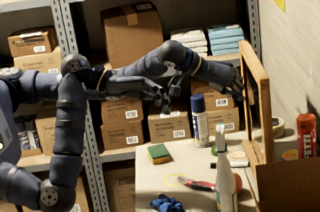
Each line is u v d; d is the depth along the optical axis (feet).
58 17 8.995
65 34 9.112
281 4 7.294
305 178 5.210
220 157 5.473
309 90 6.487
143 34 9.557
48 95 5.930
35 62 9.434
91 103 11.152
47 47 9.358
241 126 10.254
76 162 4.502
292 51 7.081
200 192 6.148
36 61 9.430
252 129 6.843
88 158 9.954
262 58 9.367
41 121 9.915
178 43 5.047
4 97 5.678
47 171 10.701
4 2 8.907
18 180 4.490
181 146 7.165
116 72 5.840
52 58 9.435
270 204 5.269
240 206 5.813
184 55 5.062
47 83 5.899
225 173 5.475
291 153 6.588
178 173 6.571
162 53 5.035
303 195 5.246
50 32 9.429
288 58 7.369
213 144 7.101
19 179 4.494
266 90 5.416
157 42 9.658
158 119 9.904
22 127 10.097
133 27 9.480
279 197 5.247
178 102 10.430
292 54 7.104
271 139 5.615
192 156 6.894
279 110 8.497
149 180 6.517
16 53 9.426
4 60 10.778
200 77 5.192
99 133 10.777
